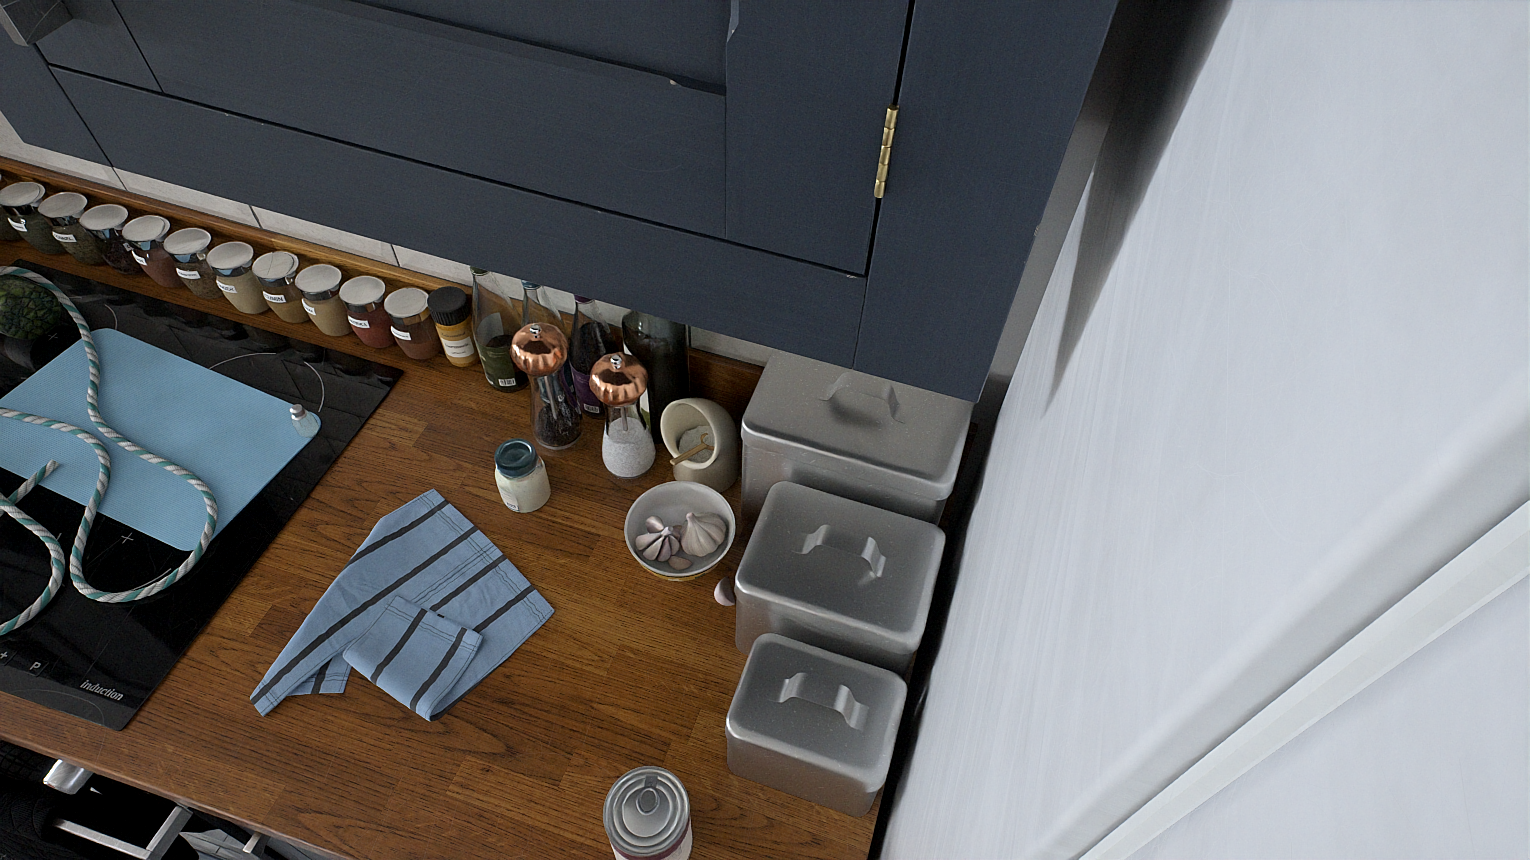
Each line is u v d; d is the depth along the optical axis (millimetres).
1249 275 245
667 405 1081
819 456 960
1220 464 224
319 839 895
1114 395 381
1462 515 137
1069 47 405
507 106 529
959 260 510
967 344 555
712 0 450
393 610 1034
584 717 974
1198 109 382
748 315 596
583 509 1129
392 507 1119
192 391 1203
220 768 931
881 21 422
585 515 1124
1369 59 206
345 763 937
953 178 472
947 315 543
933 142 460
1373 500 147
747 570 917
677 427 1122
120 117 645
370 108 564
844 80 450
